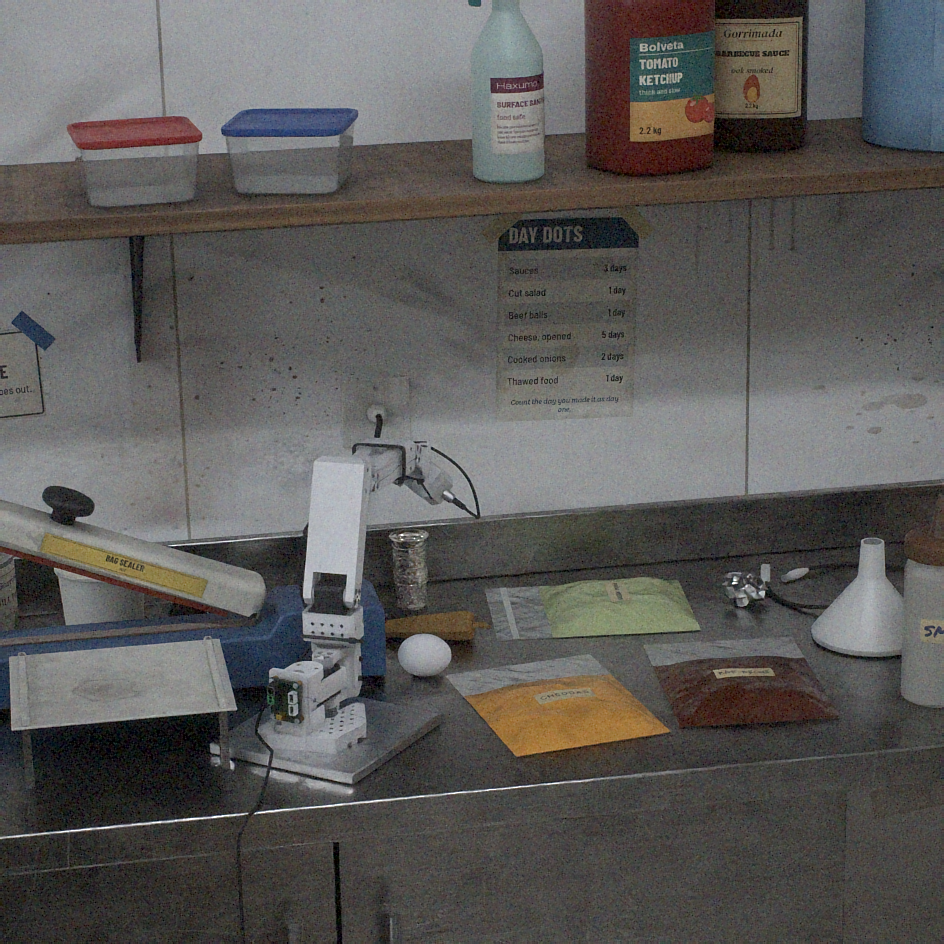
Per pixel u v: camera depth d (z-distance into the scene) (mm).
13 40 2630
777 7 2573
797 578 2851
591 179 2507
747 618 2740
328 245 2755
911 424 2942
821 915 2465
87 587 2618
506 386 2839
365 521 2443
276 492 2830
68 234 2396
